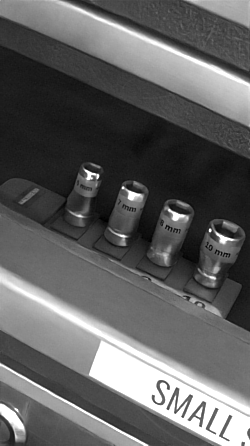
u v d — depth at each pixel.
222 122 0.398
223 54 0.355
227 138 0.400
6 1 0.389
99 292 0.287
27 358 0.322
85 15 0.377
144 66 0.375
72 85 0.537
